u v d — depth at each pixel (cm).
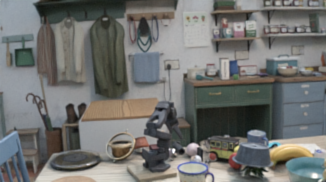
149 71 339.3
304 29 323.4
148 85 350.6
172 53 345.0
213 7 330.9
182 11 338.6
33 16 346.2
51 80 348.6
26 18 346.9
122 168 131.1
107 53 333.8
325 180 74.0
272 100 315.6
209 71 330.8
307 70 299.3
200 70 324.0
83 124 222.5
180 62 345.8
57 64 333.6
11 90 358.2
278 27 324.4
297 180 92.1
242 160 106.9
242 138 338.7
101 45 331.3
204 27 338.4
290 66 297.6
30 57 348.4
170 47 344.2
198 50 343.2
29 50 347.9
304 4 330.4
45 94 357.0
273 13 333.8
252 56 341.2
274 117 312.4
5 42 351.3
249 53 341.0
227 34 321.4
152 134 115.3
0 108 357.0
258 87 296.3
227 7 315.9
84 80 343.9
